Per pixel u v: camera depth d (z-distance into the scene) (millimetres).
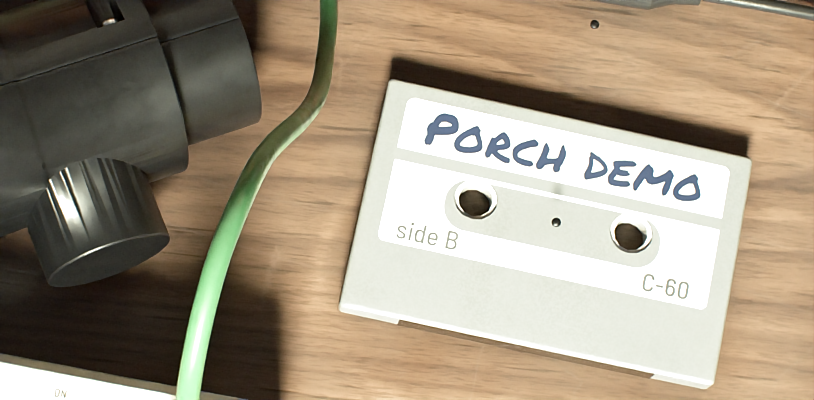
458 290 533
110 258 502
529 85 557
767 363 543
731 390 541
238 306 536
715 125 559
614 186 543
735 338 544
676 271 538
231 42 505
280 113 550
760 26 567
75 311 533
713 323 536
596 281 536
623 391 538
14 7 552
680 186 544
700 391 540
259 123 549
